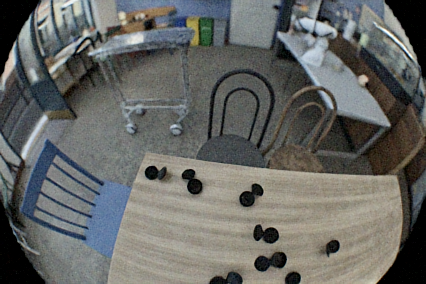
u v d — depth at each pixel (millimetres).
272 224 390
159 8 2600
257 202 432
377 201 386
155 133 1526
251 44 3091
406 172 1094
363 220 354
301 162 851
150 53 2738
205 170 494
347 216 378
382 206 365
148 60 2595
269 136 1540
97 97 1923
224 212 414
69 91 2036
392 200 365
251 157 869
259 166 833
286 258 317
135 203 416
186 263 325
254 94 744
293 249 340
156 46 896
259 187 456
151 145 1435
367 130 1176
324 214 395
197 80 2133
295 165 839
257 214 410
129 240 347
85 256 746
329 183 461
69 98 1962
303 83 2259
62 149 1345
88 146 1394
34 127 1555
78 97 1957
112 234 572
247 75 2270
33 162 1166
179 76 2200
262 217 404
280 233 373
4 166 581
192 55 2691
